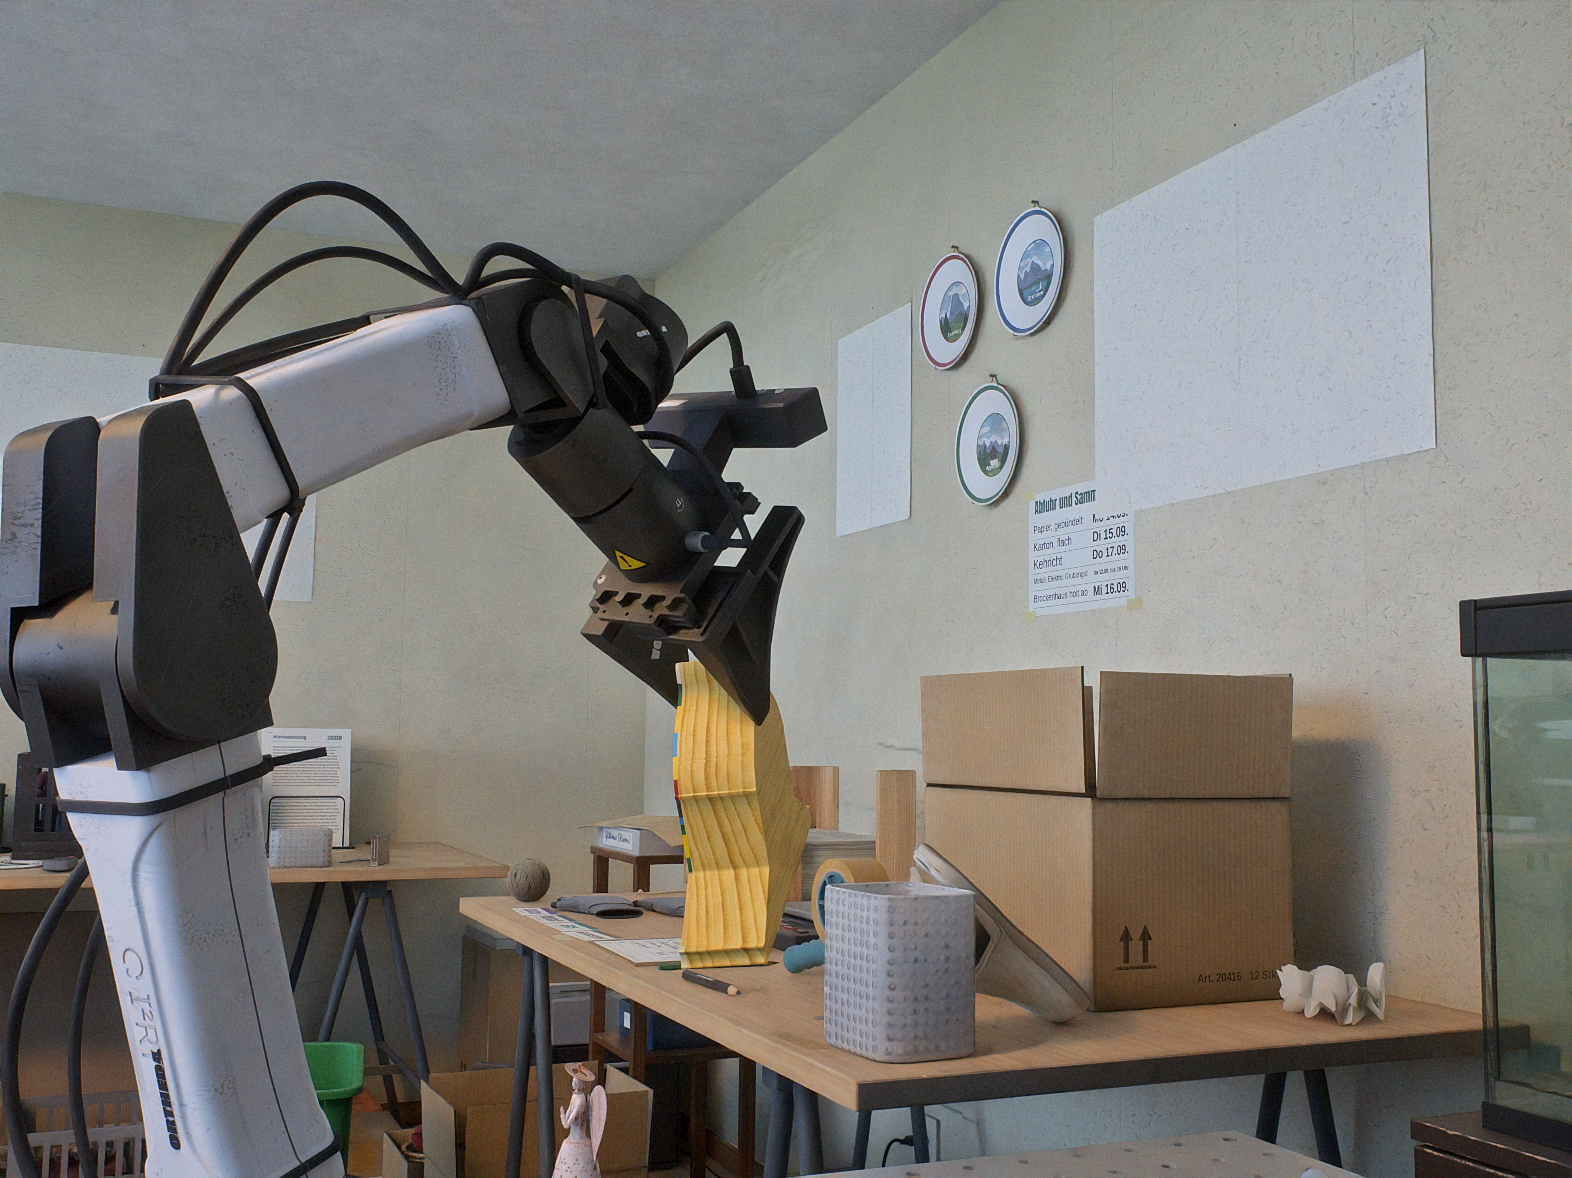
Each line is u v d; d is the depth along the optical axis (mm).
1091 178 2577
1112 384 2489
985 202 2891
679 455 883
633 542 833
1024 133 2778
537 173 3784
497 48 3097
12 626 599
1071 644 2561
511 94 3319
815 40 3043
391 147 3628
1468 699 1813
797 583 3588
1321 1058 1537
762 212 3902
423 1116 3018
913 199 3157
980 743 1913
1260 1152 1302
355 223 4173
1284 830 1808
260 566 795
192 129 3535
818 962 1881
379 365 682
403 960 3432
